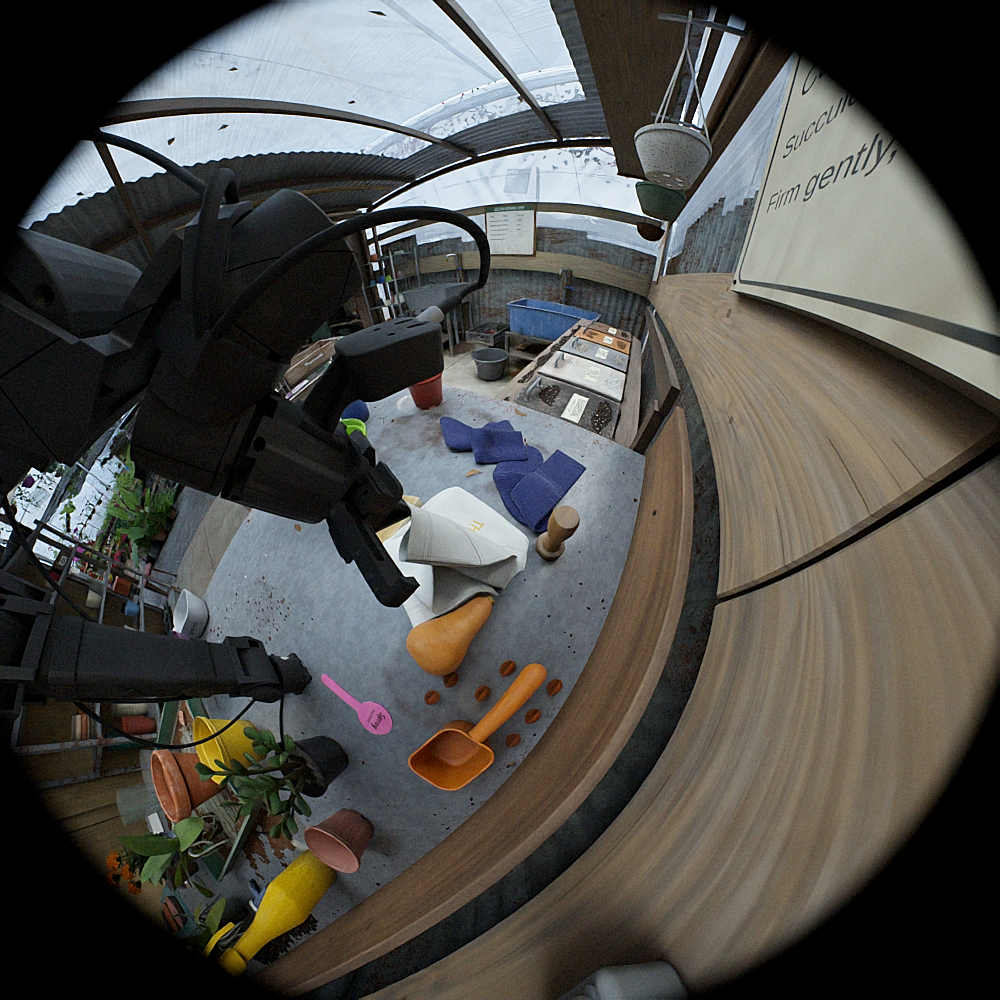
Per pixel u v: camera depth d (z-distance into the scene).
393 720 0.195
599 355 0.880
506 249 1.447
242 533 0.341
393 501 0.123
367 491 0.115
